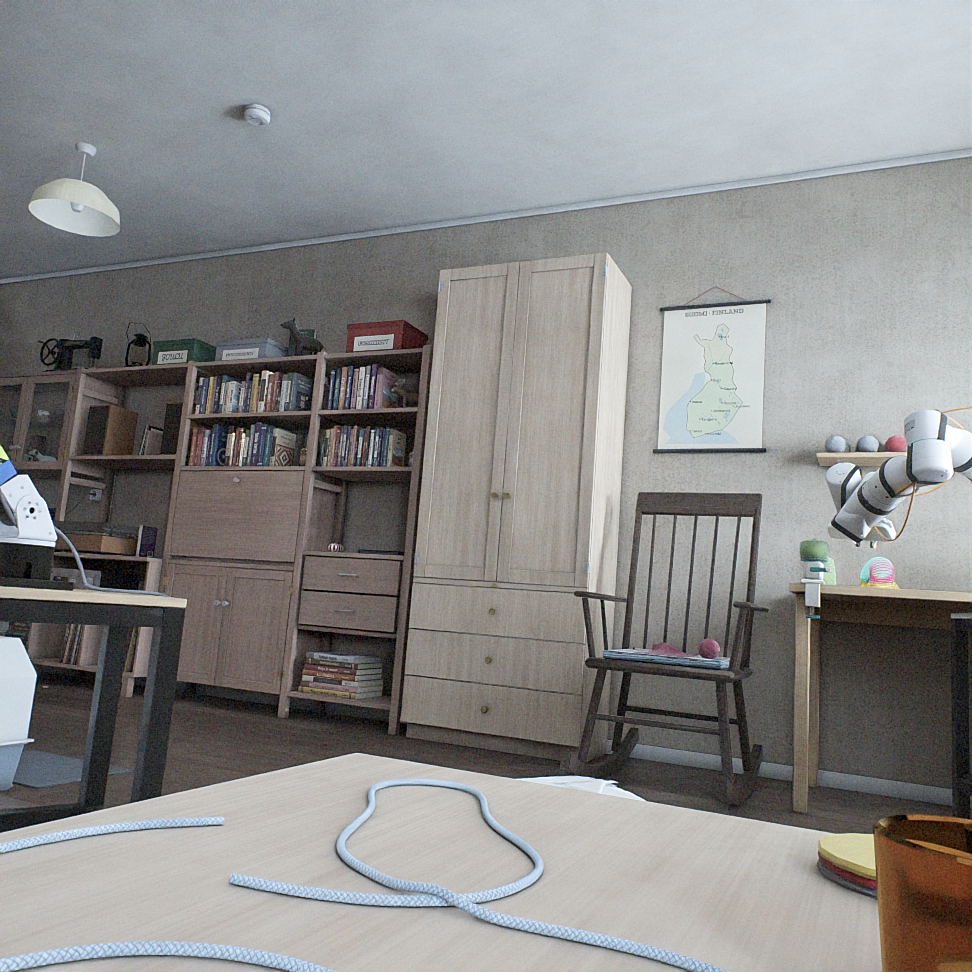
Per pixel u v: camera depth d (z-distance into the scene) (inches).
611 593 145.81
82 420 196.11
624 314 151.73
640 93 127.87
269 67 128.61
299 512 162.62
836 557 134.29
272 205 174.30
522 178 155.53
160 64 130.10
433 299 173.49
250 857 16.67
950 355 132.40
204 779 102.26
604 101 130.51
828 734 130.66
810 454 138.43
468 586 152.21
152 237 195.35
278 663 158.81
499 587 140.01
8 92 141.15
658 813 23.13
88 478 204.89
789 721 133.20
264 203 173.69
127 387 205.49
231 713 157.18
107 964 11.64
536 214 166.45
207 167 160.69
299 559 160.70
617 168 149.59
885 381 135.61
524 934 13.80
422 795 23.07
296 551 161.29
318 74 129.35
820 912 16.06
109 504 201.52
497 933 13.75
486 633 139.58
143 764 58.27
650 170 149.43
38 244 205.00
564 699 132.38
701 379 147.72
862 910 16.38
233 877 15.05
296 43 122.52
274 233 187.83
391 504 169.57
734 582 140.01
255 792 22.00
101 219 161.70
